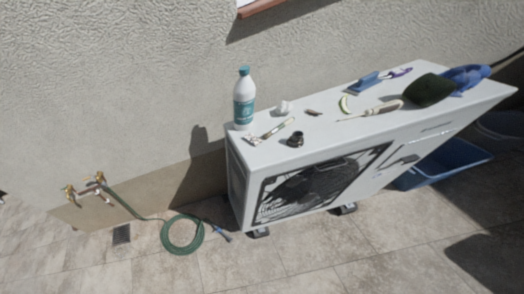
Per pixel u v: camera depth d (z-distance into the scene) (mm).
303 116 636
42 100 653
